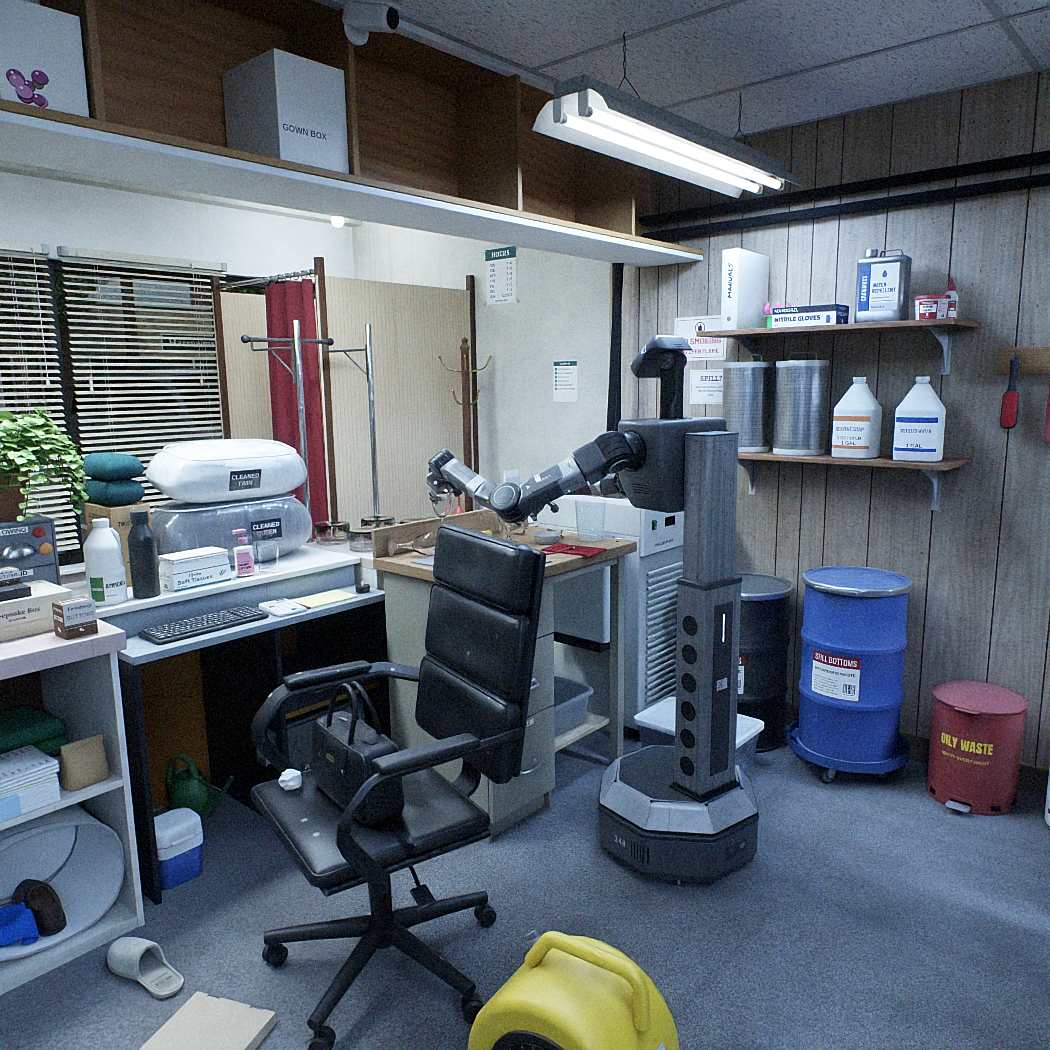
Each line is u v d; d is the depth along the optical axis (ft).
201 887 8.162
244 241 14.930
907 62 8.520
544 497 7.802
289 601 9.053
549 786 9.463
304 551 10.386
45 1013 6.548
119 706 7.228
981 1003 6.531
